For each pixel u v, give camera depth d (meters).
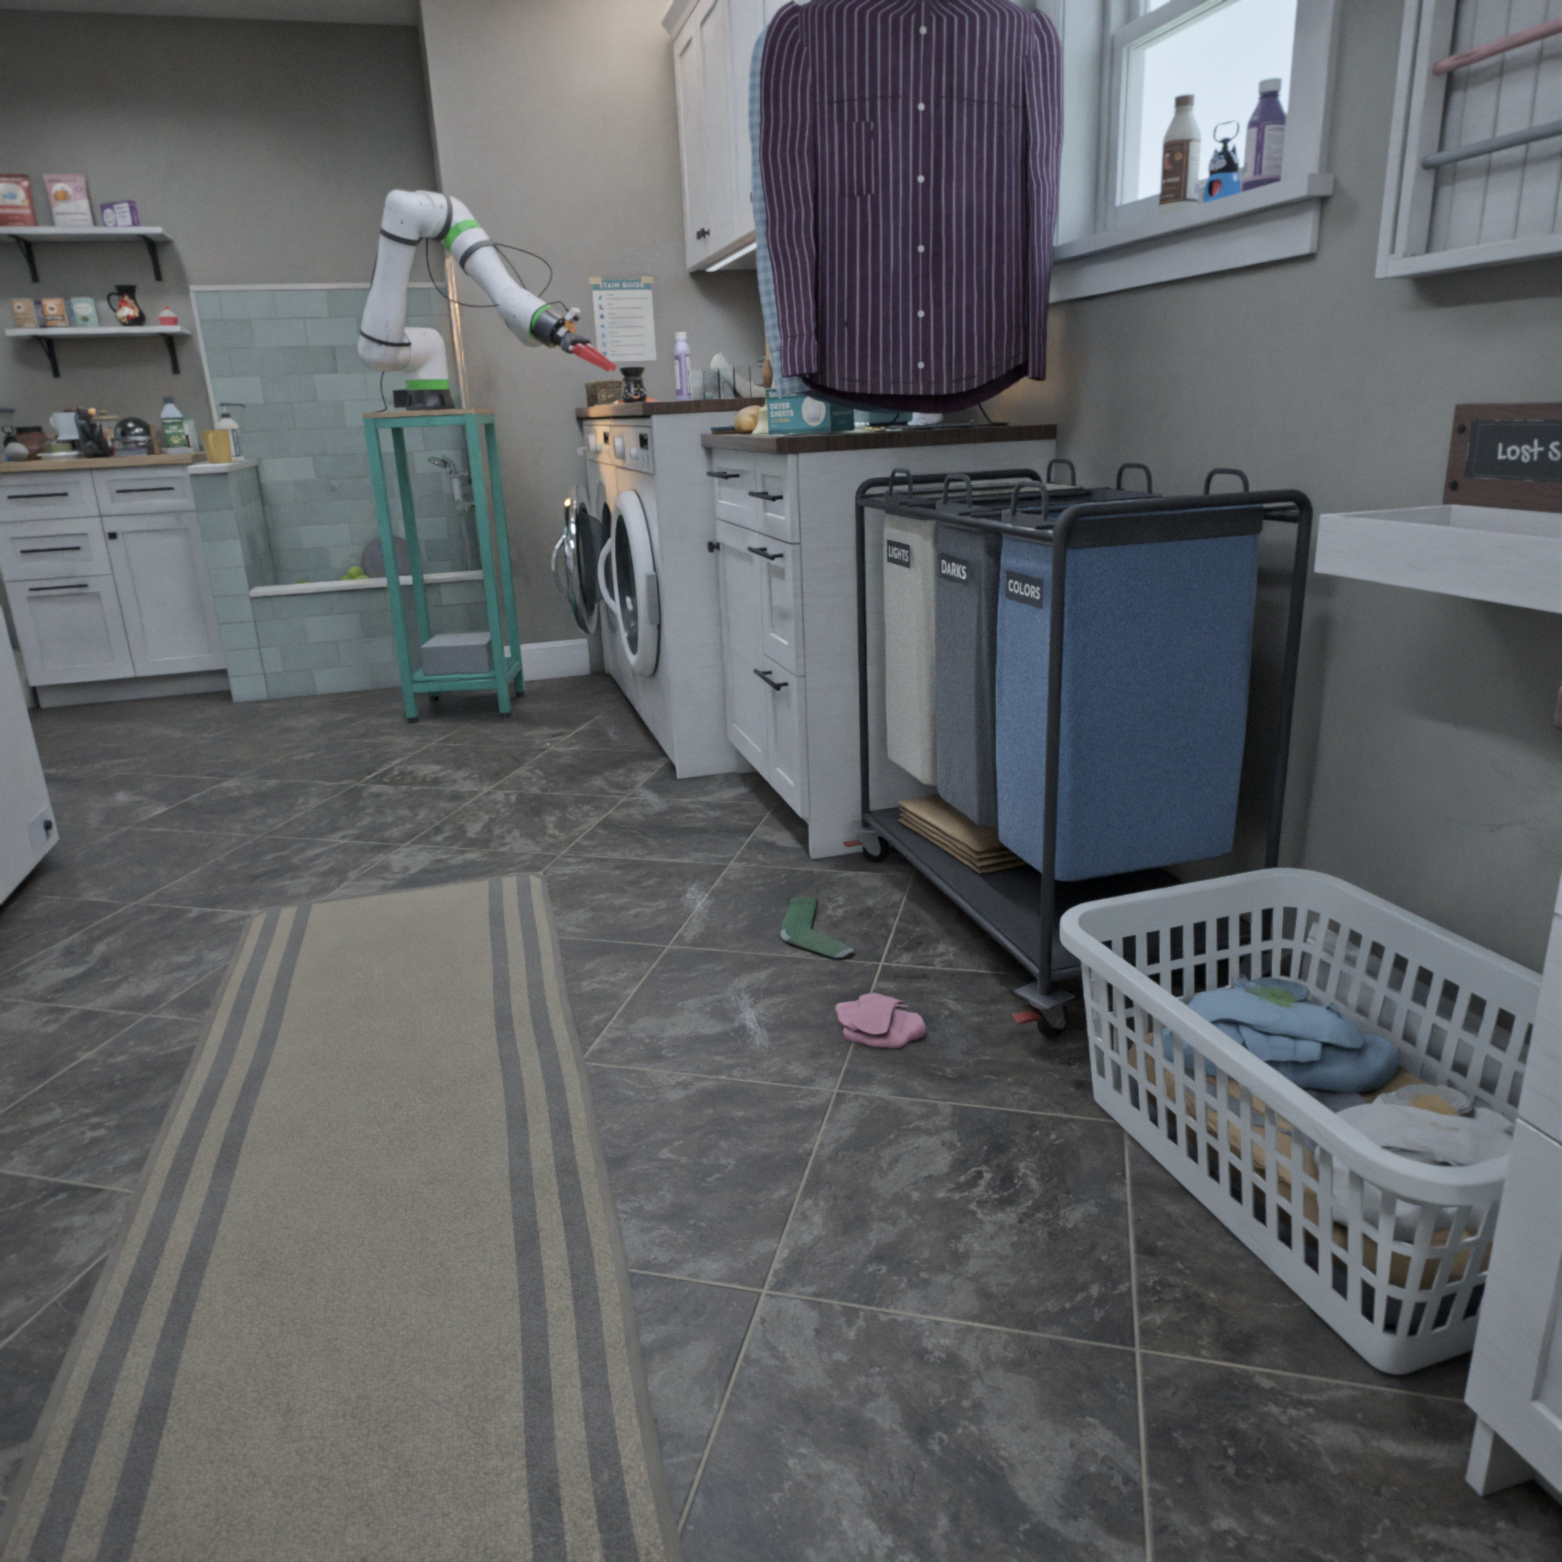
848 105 2.003
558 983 2.039
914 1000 1.937
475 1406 1.171
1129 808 1.761
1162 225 1.933
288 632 4.248
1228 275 1.857
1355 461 1.647
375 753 3.534
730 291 4.244
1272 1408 1.134
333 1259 1.387
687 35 3.701
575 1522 1.044
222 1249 1.411
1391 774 1.654
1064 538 1.552
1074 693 1.676
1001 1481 1.070
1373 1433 1.103
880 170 2.040
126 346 4.442
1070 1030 1.825
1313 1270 1.257
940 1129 1.591
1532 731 1.425
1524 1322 0.940
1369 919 1.590
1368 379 1.606
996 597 1.878
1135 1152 1.525
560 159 3.964
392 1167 1.553
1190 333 1.966
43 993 2.094
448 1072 1.775
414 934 2.259
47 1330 1.301
